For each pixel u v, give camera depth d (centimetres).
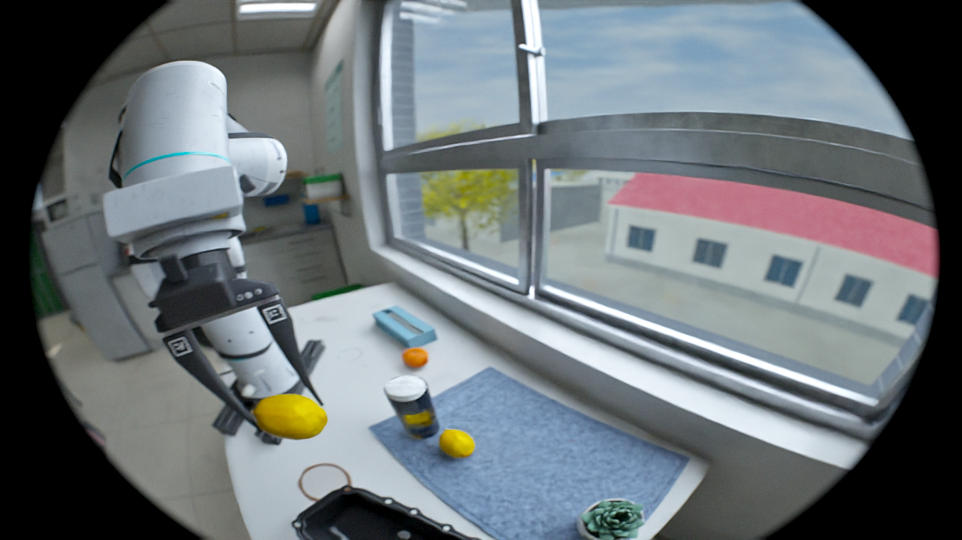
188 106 11.7
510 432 43.6
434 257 107.9
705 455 31.6
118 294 108.9
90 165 86.9
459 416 48.0
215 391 14.8
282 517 20.0
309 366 56.1
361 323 83.8
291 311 90.0
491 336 74.5
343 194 154.2
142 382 96.4
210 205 13.0
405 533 21.2
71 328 115.7
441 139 81.2
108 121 83.8
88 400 54.6
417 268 105.9
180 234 12.5
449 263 100.4
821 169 19.6
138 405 76.7
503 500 28.7
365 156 119.3
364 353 68.7
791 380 28.6
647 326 51.8
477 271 88.4
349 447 38.7
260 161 26.7
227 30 91.5
